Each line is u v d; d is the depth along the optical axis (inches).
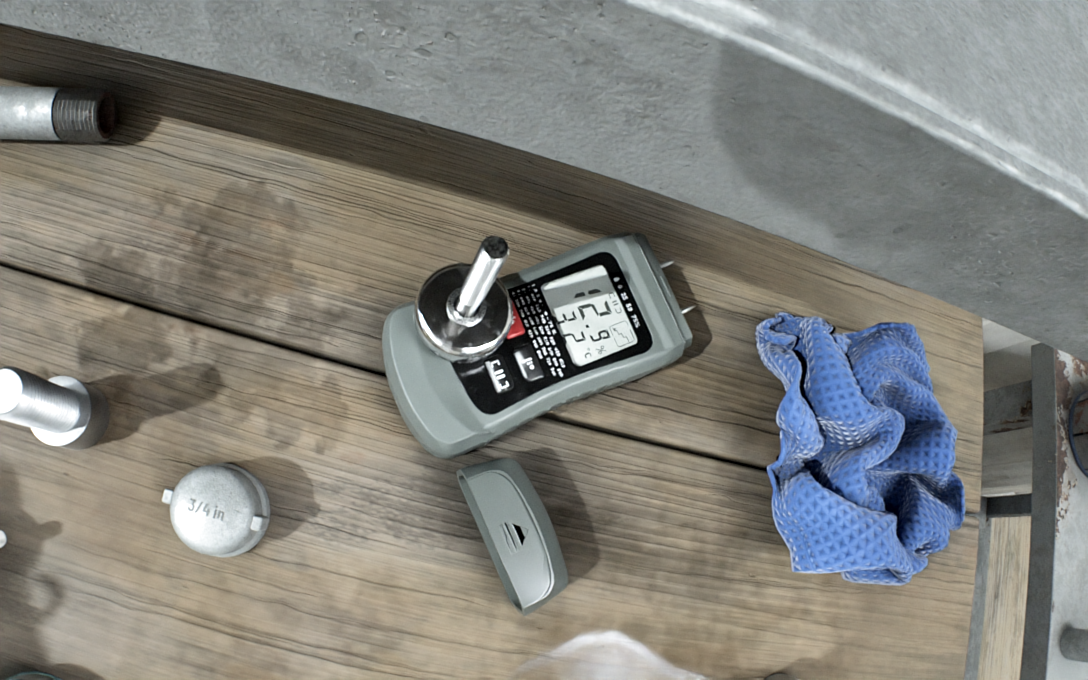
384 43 2.44
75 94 10.45
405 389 10.32
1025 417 22.80
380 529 10.88
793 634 12.06
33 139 10.73
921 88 2.19
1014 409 23.38
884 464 12.71
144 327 10.73
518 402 10.81
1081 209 2.35
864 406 11.53
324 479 10.87
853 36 2.16
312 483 10.80
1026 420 23.08
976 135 2.26
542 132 2.84
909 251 3.03
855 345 13.50
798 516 11.03
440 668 10.49
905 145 2.32
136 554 9.76
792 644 12.00
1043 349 21.81
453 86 2.64
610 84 2.44
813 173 2.66
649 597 11.63
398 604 10.62
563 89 2.53
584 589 11.41
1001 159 2.26
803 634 12.10
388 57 2.52
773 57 2.10
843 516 10.48
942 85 2.22
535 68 2.44
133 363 10.53
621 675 11.13
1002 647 52.88
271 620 10.05
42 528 9.44
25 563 9.21
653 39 2.15
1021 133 2.29
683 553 11.99
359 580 10.58
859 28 2.18
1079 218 2.38
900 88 2.18
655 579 11.74
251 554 10.25
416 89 2.70
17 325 10.13
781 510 11.34
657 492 12.18
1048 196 2.33
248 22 2.41
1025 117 2.33
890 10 2.25
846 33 2.15
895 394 13.30
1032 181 2.30
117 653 9.25
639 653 11.31
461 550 11.11
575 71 2.41
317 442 11.00
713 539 12.19
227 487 9.48
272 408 10.96
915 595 12.91
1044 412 21.09
